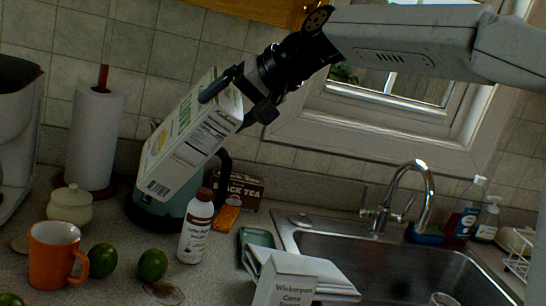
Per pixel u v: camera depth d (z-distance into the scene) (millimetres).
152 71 1187
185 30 1165
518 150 1508
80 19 1108
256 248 978
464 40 416
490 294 1281
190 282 933
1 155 984
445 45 435
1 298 680
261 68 632
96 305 808
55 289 813
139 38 1150
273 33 1211
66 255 789
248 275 1007
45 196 1074
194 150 702
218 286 945
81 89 1046
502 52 389
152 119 1095
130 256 957
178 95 1223
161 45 1167
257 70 634
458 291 1390
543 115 1476
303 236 1264
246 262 966
